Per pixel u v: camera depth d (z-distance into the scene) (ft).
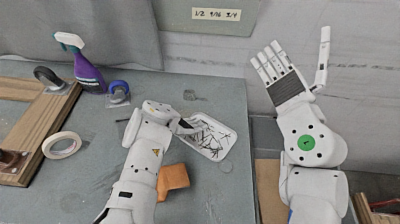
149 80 3.129
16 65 3.304
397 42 2.465
